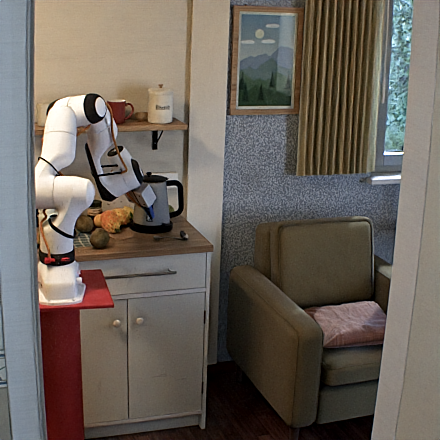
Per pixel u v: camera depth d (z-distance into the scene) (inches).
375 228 164.08
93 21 134.19
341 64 149.71
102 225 133.41
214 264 153.49
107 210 134.04
